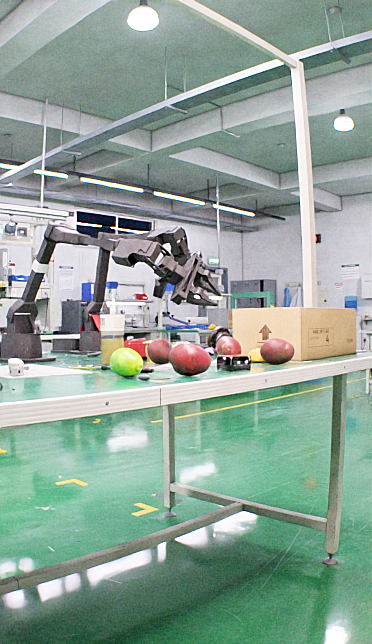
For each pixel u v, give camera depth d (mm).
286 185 9021
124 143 6680
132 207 9646
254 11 3940
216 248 11979
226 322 7355
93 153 7931
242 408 5627
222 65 5013
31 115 5710
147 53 4744
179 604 1586
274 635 1363
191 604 1585
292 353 1378
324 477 2989
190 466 3361
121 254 1375
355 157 7984
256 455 3601
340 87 4994
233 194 9860
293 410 5395
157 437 4255
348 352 1730
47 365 1450
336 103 5173
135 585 1726
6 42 3807
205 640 1357
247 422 4829
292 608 1519
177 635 1389
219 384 1078
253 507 2095
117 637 1374
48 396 839
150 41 4500
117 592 1669
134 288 10293
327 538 1843
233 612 1520
